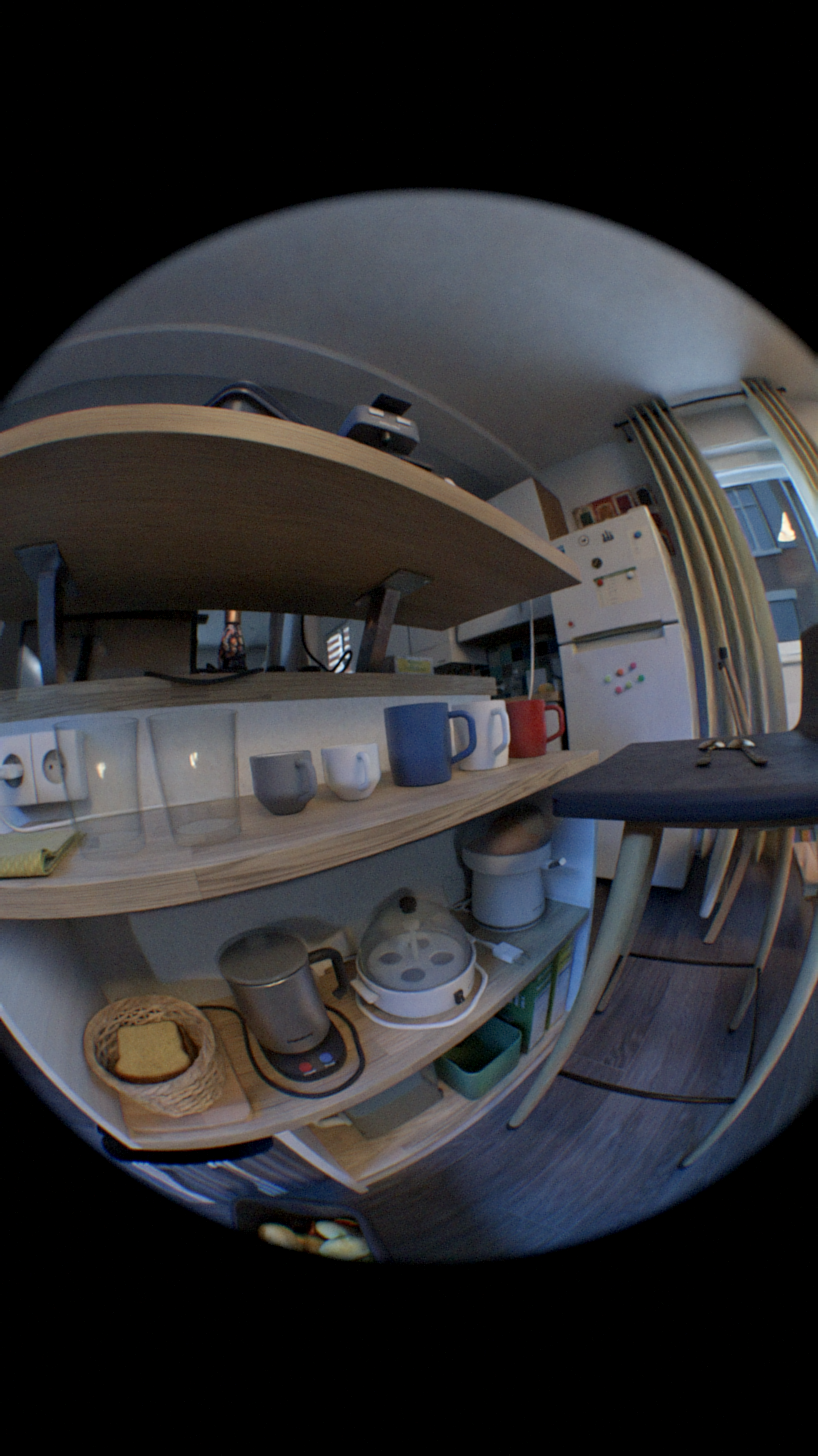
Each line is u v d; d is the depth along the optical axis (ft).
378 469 0.817
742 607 3.308
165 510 0.680
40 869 0.283
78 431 0.210
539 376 3.230
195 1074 0.407
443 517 1.088
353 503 0.941
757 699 3.320
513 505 5.621
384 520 1.073
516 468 5.698
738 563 3.067
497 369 3.182
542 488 5.383
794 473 1.720
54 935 0.474
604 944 0.931
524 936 1.587
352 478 0.809
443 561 1.464
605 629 3.904
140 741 1.008
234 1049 0.738
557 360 2.774
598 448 4.879
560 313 1.721
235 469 0.637
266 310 1.379
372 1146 0.736
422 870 1.922
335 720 1.622
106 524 0.588
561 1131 0.826
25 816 0.580
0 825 0.461
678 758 1.082
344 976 1.043
